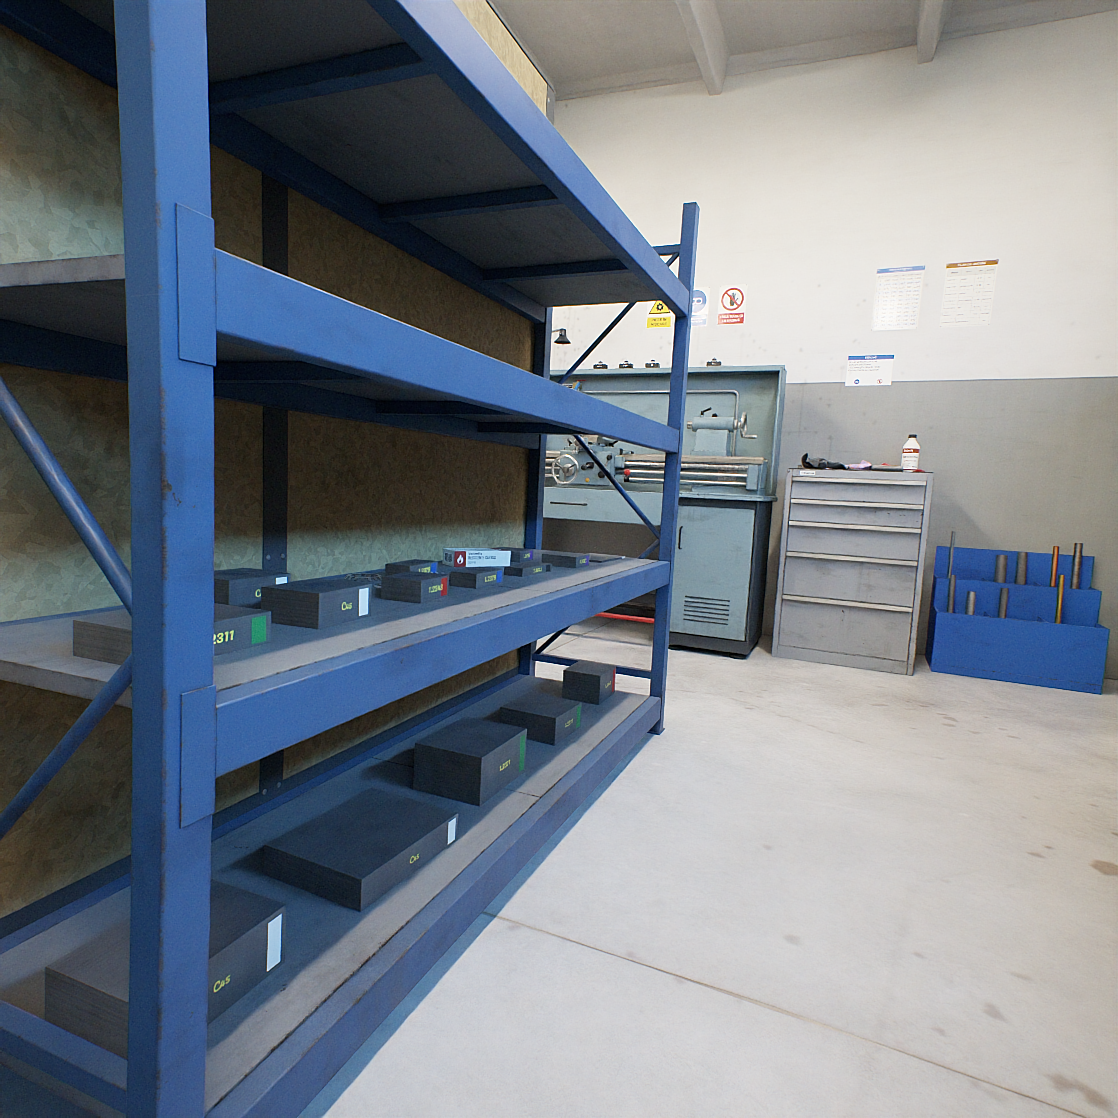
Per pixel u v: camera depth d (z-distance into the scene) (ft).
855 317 11.941
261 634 2.883
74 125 3.240
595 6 11.257
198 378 1.984
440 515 6.215
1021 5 10.674
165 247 1.867
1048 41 10.727
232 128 3.826
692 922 4.209
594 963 3.807
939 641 10.728
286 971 3.075
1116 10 10.419
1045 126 10.799
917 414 11.691
